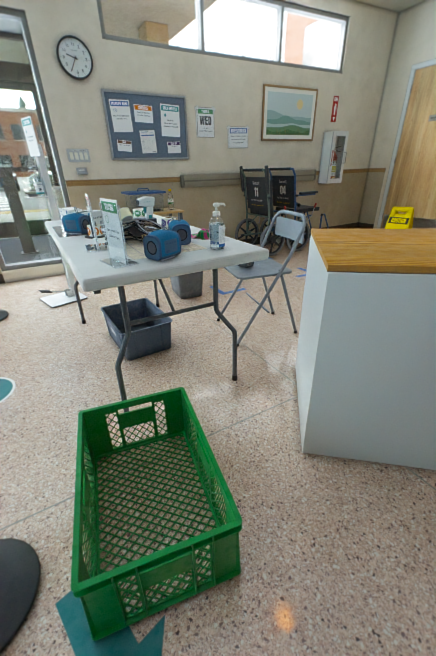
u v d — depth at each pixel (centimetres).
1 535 104.3
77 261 121.8
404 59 449.9
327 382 112.3
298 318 243.7
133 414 127.8
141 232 146.5
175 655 78.1
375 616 83.9
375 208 535.2
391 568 93.3
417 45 433.5
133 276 108.6
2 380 180.1
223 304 271.9
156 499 113.5
